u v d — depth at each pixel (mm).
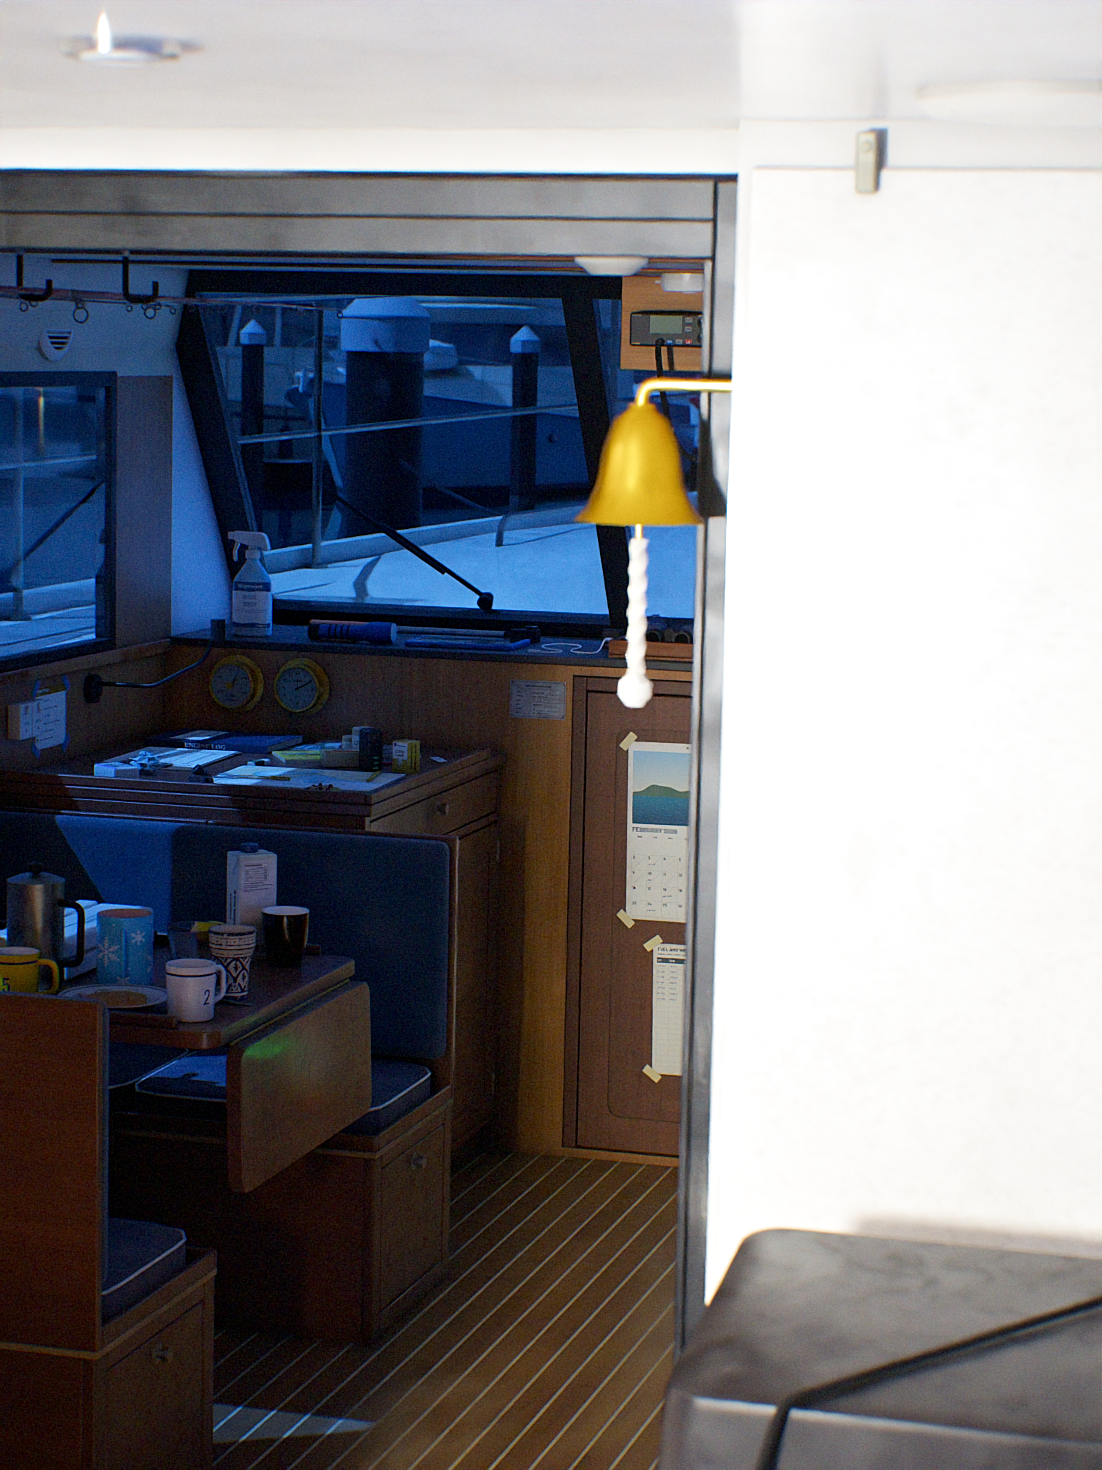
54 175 2665
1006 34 1701
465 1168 7054
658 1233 6572
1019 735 2362
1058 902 2368
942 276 2338
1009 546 2348
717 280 2517
